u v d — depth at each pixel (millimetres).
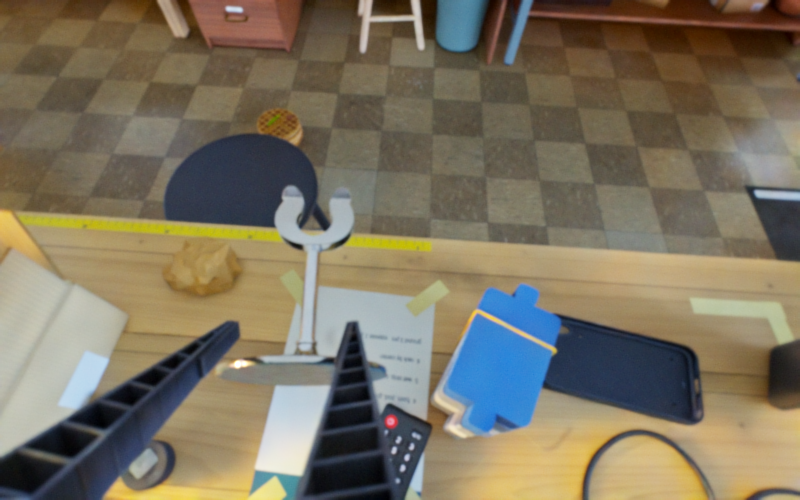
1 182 1609
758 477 358
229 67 1966
